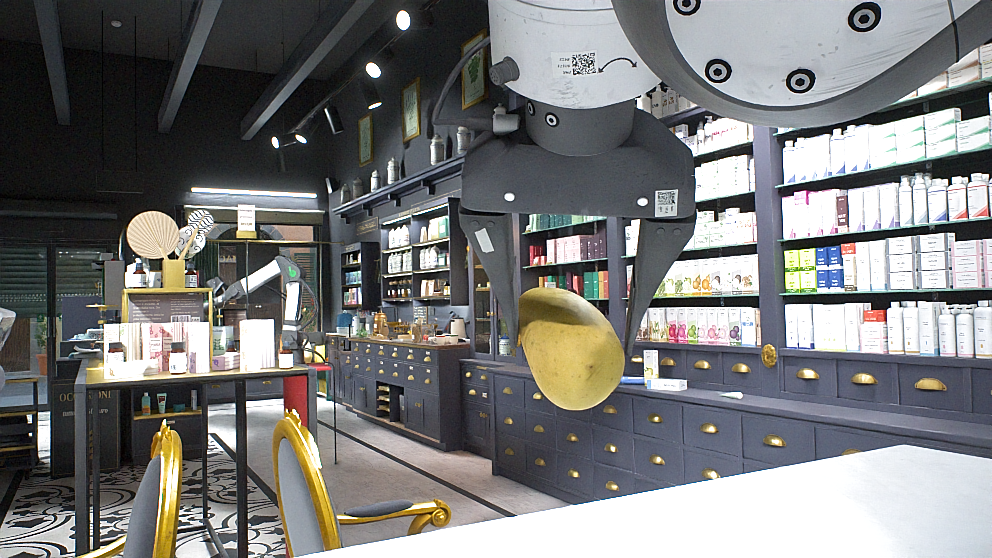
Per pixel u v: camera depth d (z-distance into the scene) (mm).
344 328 9431
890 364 2865
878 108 207
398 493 4795
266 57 9990
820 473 1534
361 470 5492
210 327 2375
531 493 4711
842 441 2798
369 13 8575
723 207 4014
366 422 7747
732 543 1112
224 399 9612
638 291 452
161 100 9946
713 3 182
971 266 2633
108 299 6136
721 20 184
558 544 1128
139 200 9759
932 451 1718
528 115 369
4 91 9075
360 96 9673
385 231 8405
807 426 2936
